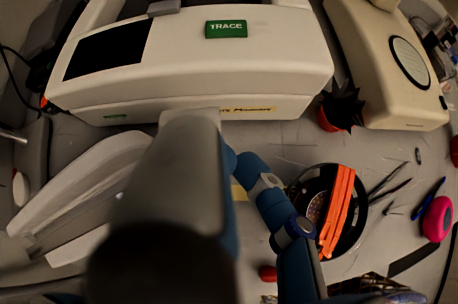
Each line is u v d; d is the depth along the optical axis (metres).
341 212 0.170
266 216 0.100
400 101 0.180
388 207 0.231
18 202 0.200
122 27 0.160
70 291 0.360
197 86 0.170
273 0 0.164
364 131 0.260
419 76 0.185
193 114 0.057
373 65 0.202
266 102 0.201
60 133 0.279
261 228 0.237
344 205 0.172
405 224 0.220
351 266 0.214
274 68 0.145
